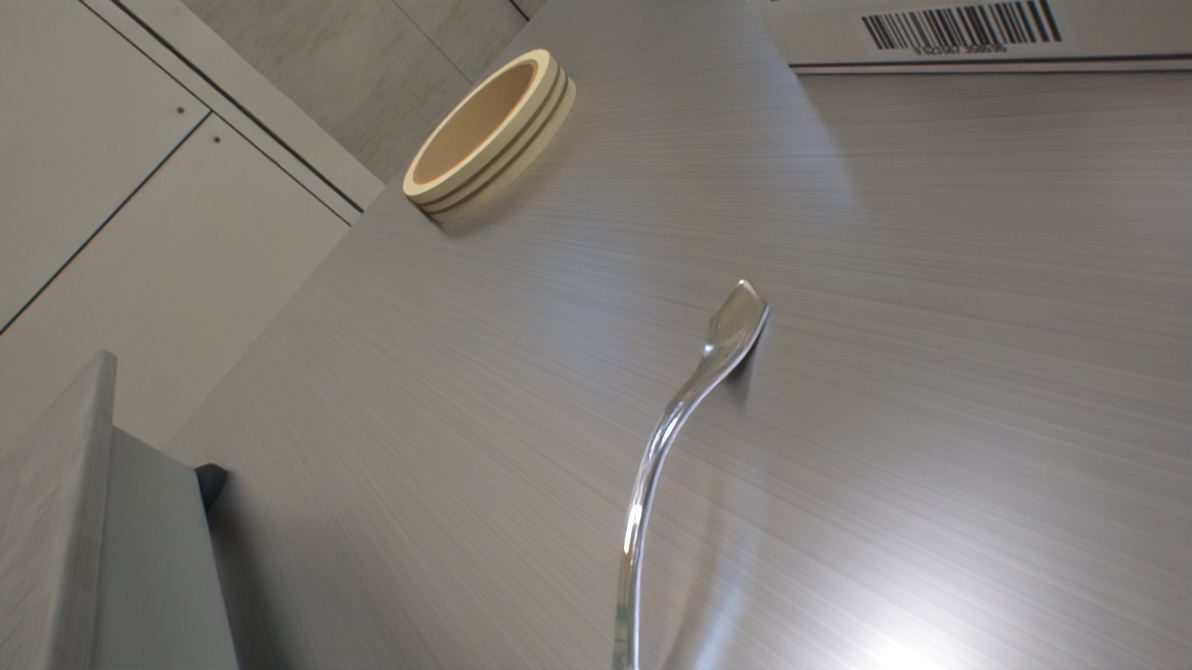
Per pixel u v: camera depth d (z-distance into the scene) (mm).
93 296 744
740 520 134
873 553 114
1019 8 146
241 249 809
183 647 185
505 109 392
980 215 142
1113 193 126
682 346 177
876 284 149
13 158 693
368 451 251
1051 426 109
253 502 289
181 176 767
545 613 151
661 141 253
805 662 111
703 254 195
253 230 812
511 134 317
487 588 168
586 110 320
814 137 195
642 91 293
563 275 238
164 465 301
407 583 189
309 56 1395
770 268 174
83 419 229
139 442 306
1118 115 136
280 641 211
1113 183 127
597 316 210
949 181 153
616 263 221
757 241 183
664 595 135
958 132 161
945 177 155
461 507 194
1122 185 126
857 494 122
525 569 163
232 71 779
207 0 1294
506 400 213
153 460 297
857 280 153
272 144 808
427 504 206
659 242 213
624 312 202
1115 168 129
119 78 726
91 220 733
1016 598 98
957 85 171
